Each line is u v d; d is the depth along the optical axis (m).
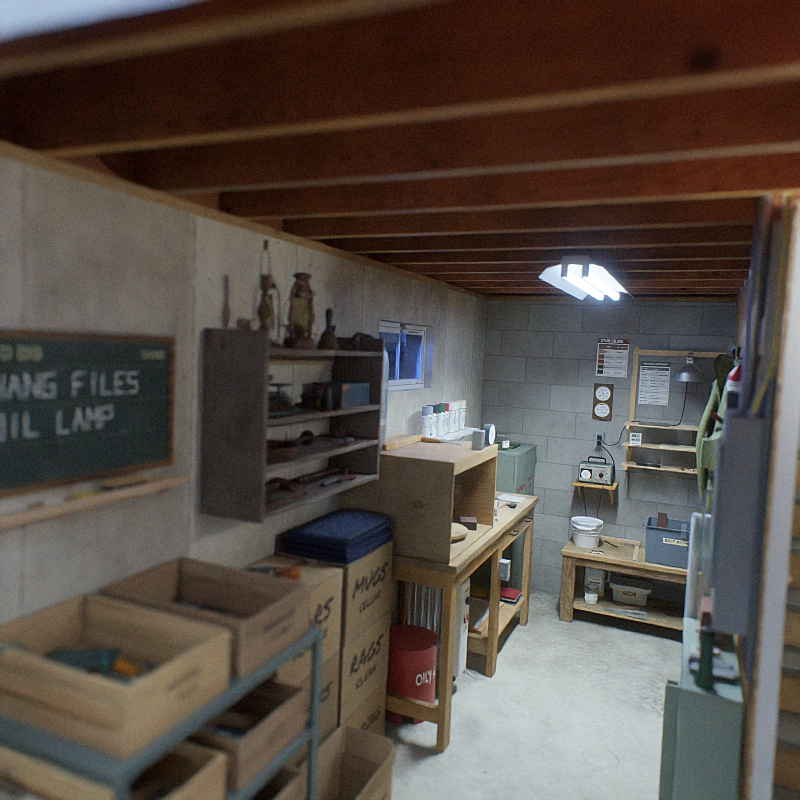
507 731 3.265
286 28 1.376
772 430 1.936
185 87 1.489
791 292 1.859
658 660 4.112
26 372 1.690
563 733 3.273
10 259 1.639
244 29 0.968
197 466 2.302
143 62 1.535
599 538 4.939
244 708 2.104
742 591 2.008
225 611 2.094
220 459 2.280
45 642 1.745
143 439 2.060
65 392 1.796
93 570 1.932
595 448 4.983
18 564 1.716
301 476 2.776
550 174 1.967
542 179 1.978
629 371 4.858
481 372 5.264
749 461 1.983
